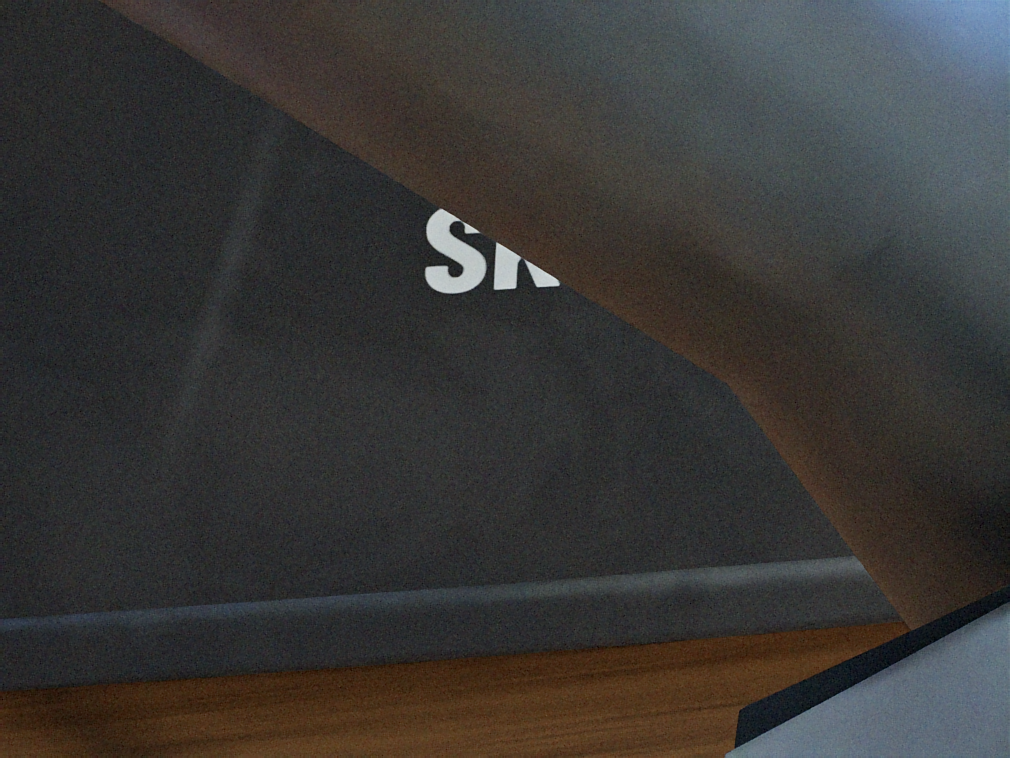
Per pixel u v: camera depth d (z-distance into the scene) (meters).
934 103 0.088
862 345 0.092
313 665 0.247
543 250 0.097
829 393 0.095
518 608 0.246
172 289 0.216
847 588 0.251
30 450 0.224
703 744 0.251
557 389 0.229
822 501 0.102
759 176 0.090
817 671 0.259
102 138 0.205
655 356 0.228
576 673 0.257
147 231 0.211
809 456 0.099
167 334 0.218
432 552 0.240
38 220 0.209
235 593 0.239
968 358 0.090
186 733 0.249
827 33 0.087
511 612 0.246
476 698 0.254
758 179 0.090
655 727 0.252
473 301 0.221
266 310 0.218
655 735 0.252
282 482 0.231
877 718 0.086
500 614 0.246
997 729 0.079
